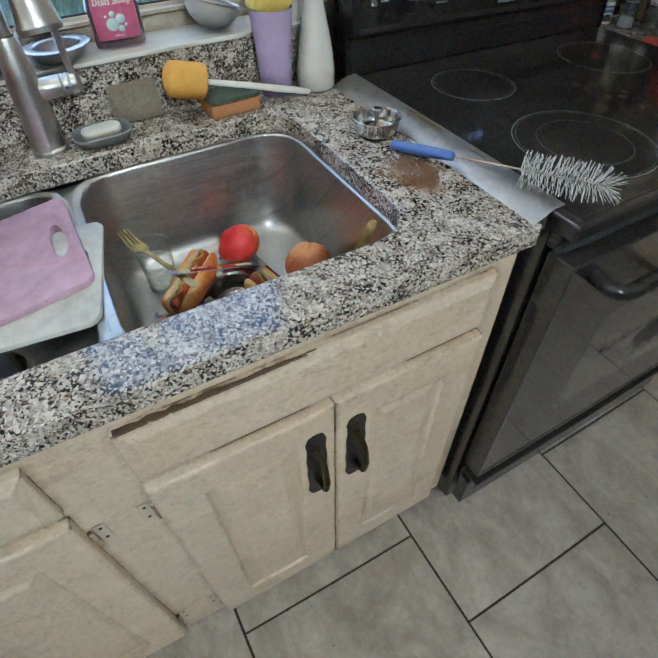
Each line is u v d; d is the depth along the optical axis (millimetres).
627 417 1461
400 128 817
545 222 637
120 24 792
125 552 695
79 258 632
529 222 633
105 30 790
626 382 1233
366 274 565
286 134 890
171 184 866
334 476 840
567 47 1076
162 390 477
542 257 685
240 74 918
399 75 954
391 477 981
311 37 863
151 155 821
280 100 912
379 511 1089
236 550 850
